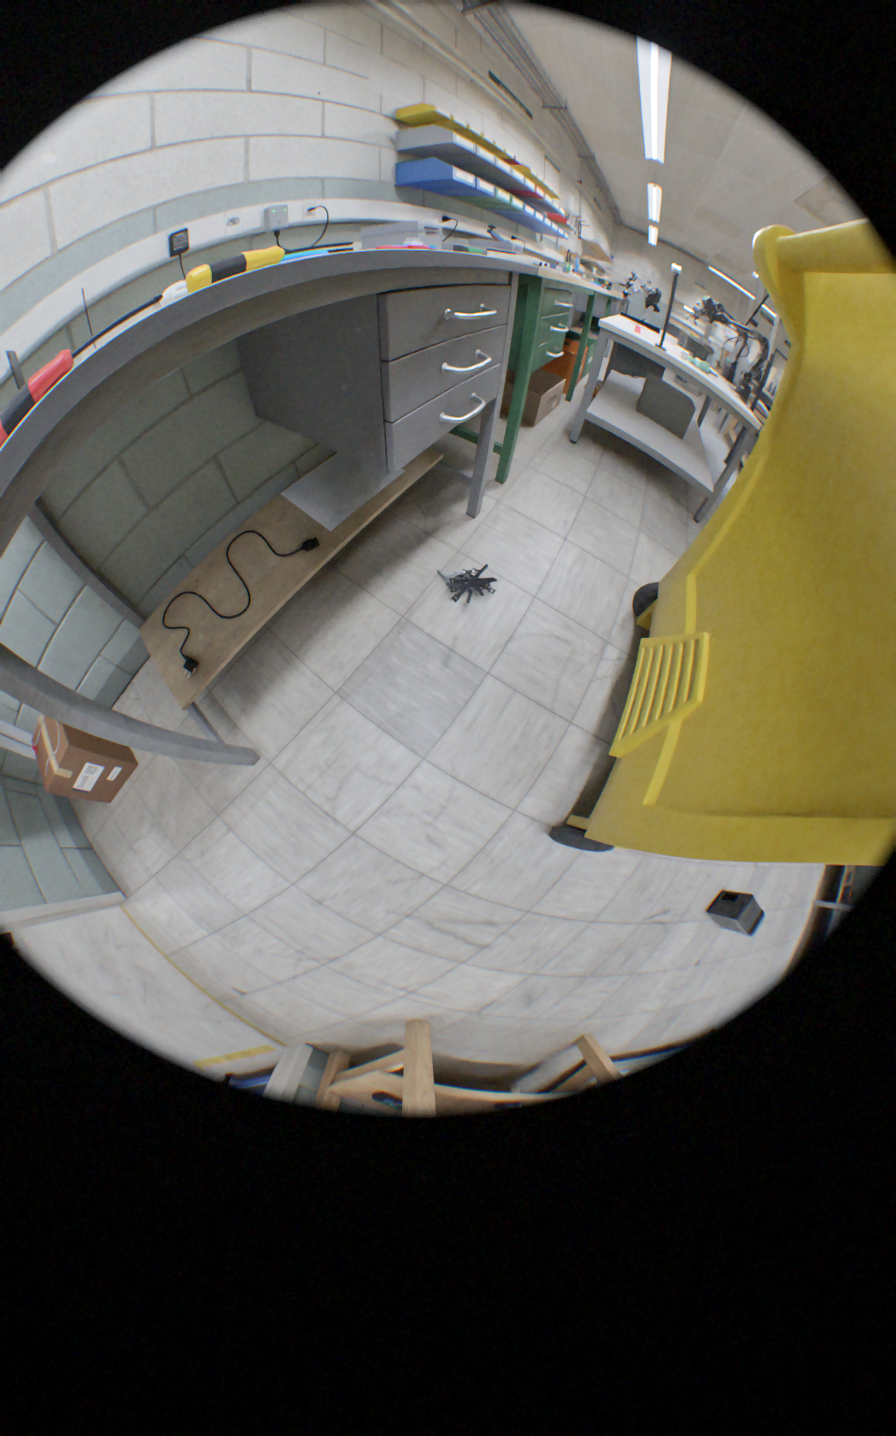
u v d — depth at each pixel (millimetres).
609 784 501
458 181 419
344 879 474
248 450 873
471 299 442
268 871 451
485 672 855
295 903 385
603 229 2083
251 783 633
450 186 483
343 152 256
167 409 562
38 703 103
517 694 812
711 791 180
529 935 286
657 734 421
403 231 478
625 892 311
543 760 691
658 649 579
